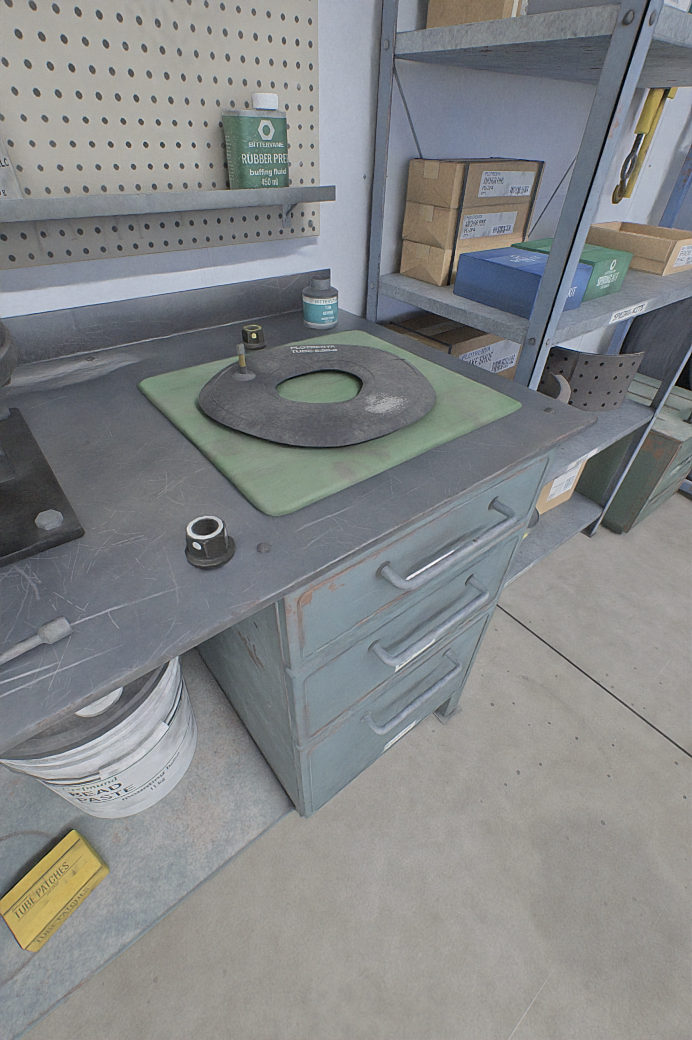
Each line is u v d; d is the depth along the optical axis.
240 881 0.959
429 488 0.510
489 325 0.857
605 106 0.595
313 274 0.954
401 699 0.828
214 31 0.661
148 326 0.808
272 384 0.650
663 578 1.650
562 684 1.322
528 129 1.149
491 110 1.052
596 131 0.613
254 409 0.581
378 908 0.933
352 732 0.755
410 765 1.142
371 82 0.856
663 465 1.572
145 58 0.631
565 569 1.669
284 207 0.852
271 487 0.493
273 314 0.944
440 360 0.790
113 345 0.790
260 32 0.694
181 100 0.679
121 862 0.816
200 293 0.833
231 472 0.513
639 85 1.143
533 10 0.664
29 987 0.697
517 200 1.012
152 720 0.737
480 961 0.879
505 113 1.080
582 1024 0.822
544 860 1.003
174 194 0.650
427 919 0.923
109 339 0.781
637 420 1.408
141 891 0.786
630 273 1.146
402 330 1.105
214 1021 0.811
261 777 0.927
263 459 0.533
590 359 1.338
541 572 1.654
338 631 0.527
